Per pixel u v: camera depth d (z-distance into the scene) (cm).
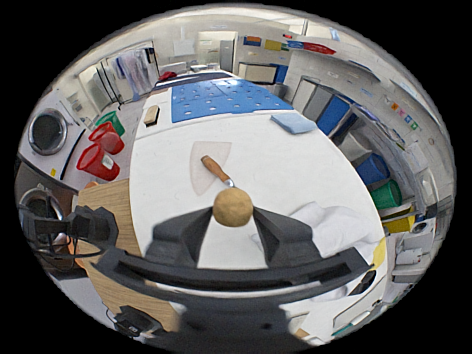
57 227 9.1
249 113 50.3
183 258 6.2
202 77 83.8
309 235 6.4
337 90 114.3
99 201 36.2
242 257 25.3
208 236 27.4
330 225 17.7
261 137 42.7
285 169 36.9
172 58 157.3
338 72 85.3
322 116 138.8
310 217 24.9
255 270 5.0
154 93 65.8
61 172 54.4
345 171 38.3
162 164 36.0
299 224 7.4
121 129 150.4
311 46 59.4
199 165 36.2
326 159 40.1
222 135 42.4
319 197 33.0
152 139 41.1
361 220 17.6
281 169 36.8
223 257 25.1
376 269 18.6
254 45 155.0
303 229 6.7
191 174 34.7
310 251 5.5
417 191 36.4
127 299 16.9
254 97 58.5
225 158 37.8
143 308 16.1
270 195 32.9
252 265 24.4
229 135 42.5
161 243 6.0
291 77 174.6
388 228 80.8
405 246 65.5
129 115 190.7
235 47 164.2
